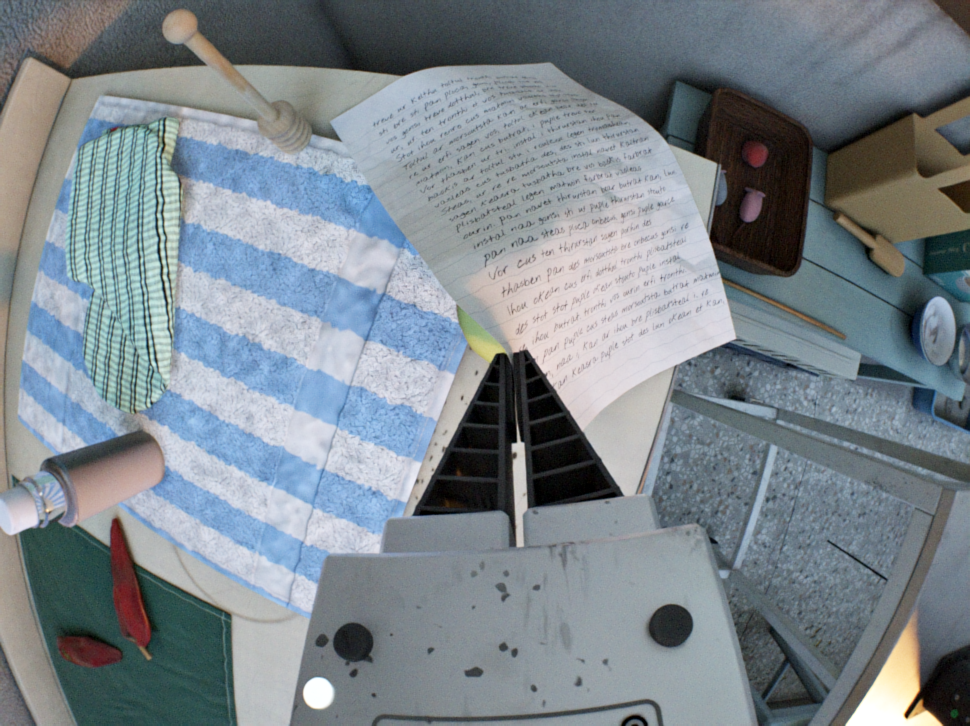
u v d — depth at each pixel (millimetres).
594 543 62
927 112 329
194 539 212
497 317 149
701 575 54
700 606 51
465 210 169
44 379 205
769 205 537
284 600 215
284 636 222
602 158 189
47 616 226
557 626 53
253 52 431
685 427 1024
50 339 203
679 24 420
